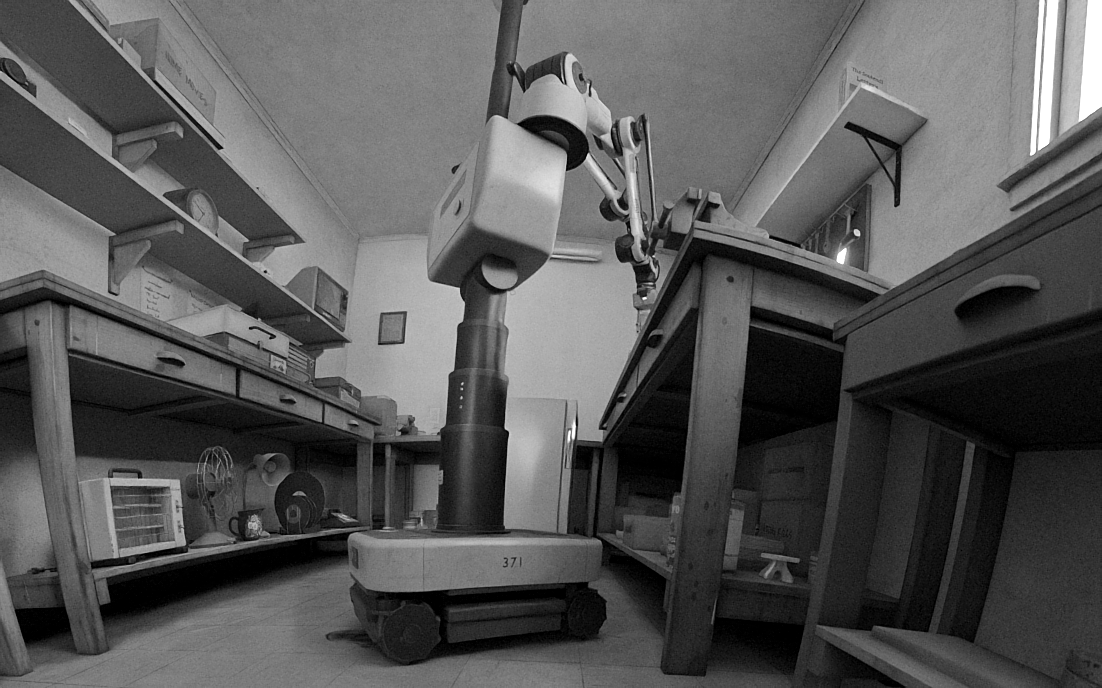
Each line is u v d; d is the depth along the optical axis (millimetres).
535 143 531
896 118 572
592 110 565
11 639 533
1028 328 253
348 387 1885
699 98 1068
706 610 835
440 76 961
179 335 723
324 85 905
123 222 642
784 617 895
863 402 568
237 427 1506
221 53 661
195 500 1434
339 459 2644
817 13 635
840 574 684
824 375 872
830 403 1066
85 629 685
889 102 536
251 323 1037
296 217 1457
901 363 431
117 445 974
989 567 701
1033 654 622
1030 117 348
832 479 647
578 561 952
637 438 2113
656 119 1212
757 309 624
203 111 620
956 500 780
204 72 663
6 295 358
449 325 2472
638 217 875
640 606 1513
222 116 813
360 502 2307
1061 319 220
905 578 876
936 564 836
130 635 863
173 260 880
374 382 2567
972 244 280
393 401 2438
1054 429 453
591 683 804
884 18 526
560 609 967
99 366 569
